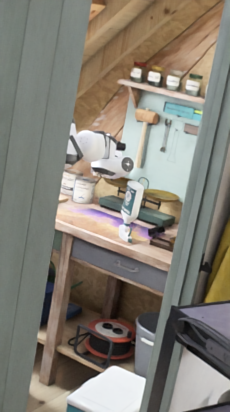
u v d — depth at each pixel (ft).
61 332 11.500
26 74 4.321
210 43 11.253
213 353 6.162
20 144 4.485
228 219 8.313
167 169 11.895
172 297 8.427
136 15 11.464
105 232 10.790
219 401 9.905
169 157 11.843
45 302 12.002
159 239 10.795
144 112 11.786
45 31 4.378
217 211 8.199
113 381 10.166
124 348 11.309
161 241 10.731
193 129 11.480
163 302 8.574
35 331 5.421
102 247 10.698
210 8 11.185
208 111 7.888
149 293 12.536
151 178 12.087
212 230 8.243
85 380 12.069
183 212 8.232
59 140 4.936
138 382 10.263
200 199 8.053
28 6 4.140
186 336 6.480
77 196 12.149
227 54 7.637
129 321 12.367
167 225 11.772
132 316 12.800
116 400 9.673
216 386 10.124
